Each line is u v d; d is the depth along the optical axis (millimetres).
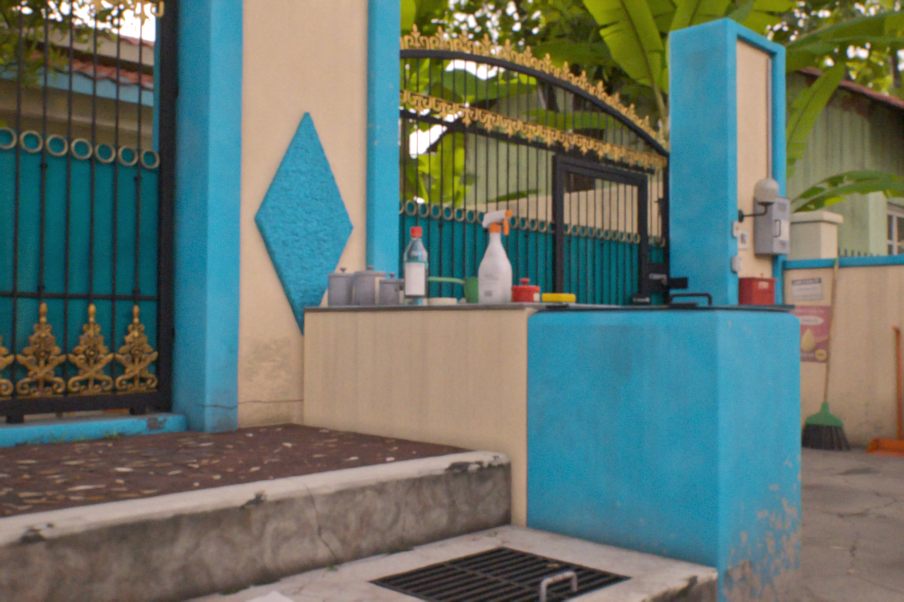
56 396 2685
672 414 2063
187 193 2938
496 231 2557
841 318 5531
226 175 2889
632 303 5331
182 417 2880
